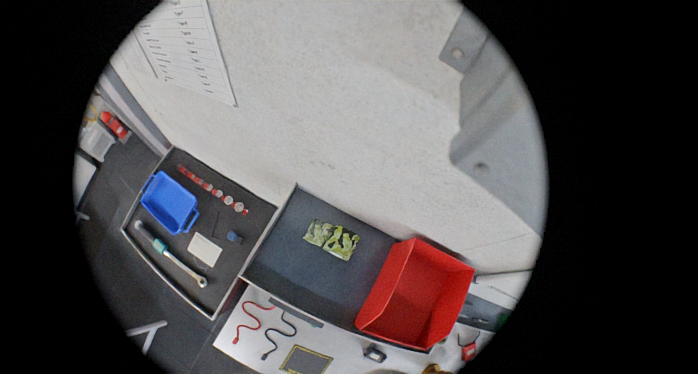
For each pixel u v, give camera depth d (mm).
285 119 266
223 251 717
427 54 105
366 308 356
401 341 314
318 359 639
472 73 83
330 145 268
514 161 56
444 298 355
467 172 79
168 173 818
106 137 1822
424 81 125
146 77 359
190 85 294
